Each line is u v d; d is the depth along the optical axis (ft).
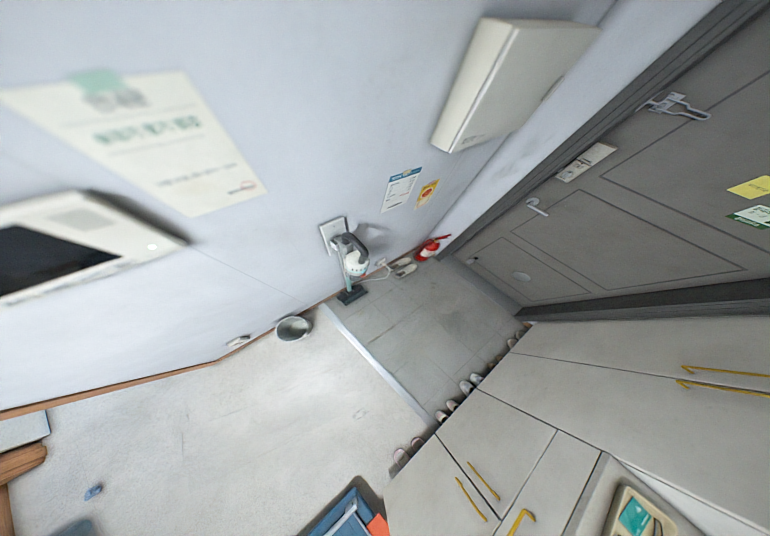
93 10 0.512
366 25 0.854
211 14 0.616
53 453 3.396
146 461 3.450
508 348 5.104
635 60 1.781
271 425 3.861
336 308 5.227
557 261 4.066
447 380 4.575
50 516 3.050
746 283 2.431
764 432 1.540
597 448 2.078
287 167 1.226
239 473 3.481
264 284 2.428
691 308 2.664
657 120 2.161
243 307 2.659
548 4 1.295
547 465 2.187
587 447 2.118
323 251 2.586
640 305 3.136
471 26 1.125
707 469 1.545
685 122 2.051
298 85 0.899
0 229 0.699
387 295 5.567
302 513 3.308
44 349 1.359
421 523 2.424
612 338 3.191
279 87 0.866
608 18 1.738
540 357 3.829
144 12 0.553
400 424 4.062
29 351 1.302
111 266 1.042
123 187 0.854
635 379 2.438
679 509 1.741
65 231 0.810
